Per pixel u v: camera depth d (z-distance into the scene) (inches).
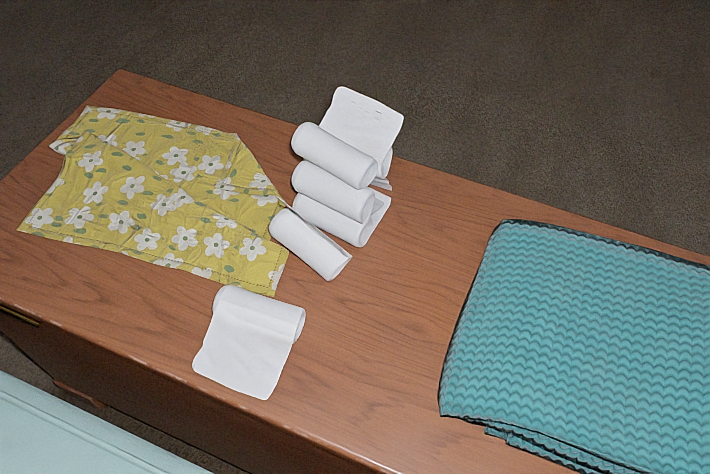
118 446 18.98
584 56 72.25
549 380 23.49
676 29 76.15
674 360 23.97
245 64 69.90
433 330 27.49
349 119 28.87
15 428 18.60
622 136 63.76
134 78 38.06
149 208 30.79
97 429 19.53
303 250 28.09
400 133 63.31
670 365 23.88
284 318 25.75
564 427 22.24
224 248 29.31
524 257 27.51
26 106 64.64
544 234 28.21
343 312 27.97
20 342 36.23
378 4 78.18
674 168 61.01
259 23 75.00
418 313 28.03
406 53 71.86
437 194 32.60
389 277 29.22
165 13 75.89
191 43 72.16
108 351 27.10
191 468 19.23
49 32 72.91
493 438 24.51
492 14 77.33
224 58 70.51
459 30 75.00
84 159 32.80
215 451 38.24
